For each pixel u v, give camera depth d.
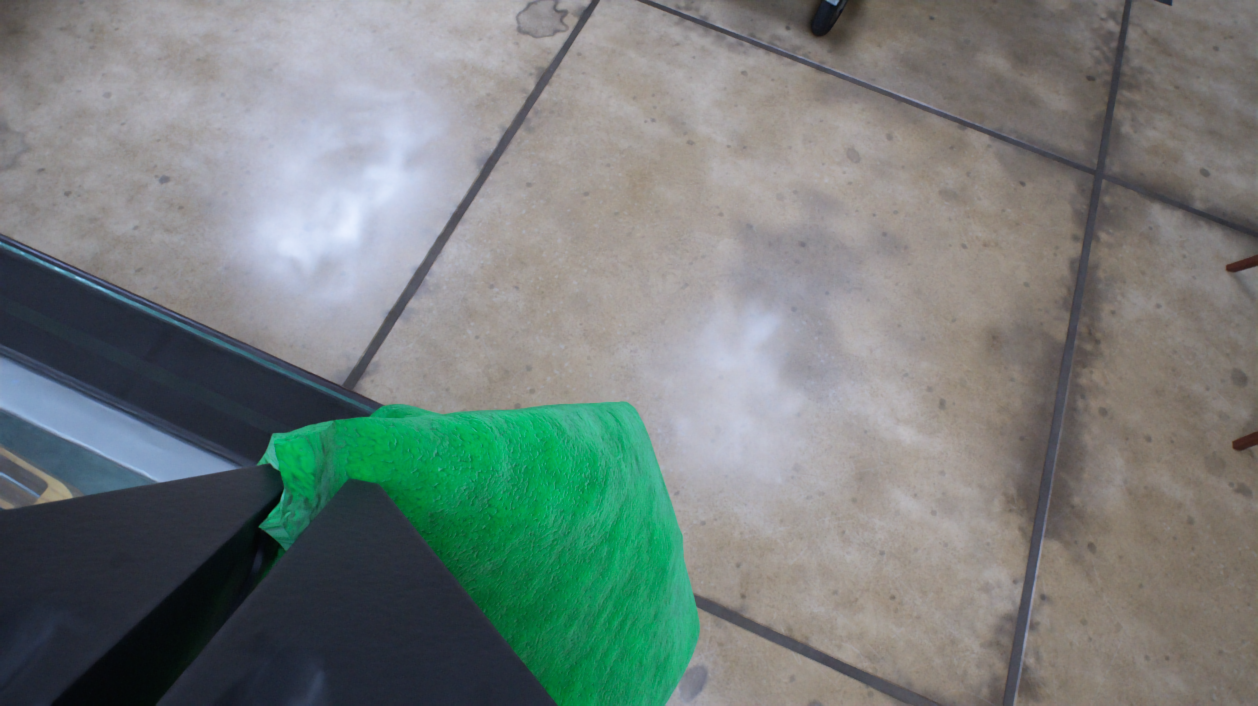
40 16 1.436
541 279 1.298
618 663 0.205
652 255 1.339
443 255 1.300
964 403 1.273
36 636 0.054
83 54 1.408
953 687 1.082
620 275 1.315
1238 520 1.230
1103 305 1.383
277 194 1.320
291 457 0.089
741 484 1.179
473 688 0.060
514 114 1.442
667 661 0.237
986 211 1.449
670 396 1.229
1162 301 1.399
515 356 1.234
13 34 1.412
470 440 0.125
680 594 0.241
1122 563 1.182
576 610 0.178
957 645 1.107
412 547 0.082
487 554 0.137
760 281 1.337
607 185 1.393
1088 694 1.095
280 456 0.088
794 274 1.349
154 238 1.263
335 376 1.191
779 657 1.077
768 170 1.442
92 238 1.252
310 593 0.068
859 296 1.342
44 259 0.249
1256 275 1.444
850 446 1.222
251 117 1.383
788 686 1.062
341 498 0.090
